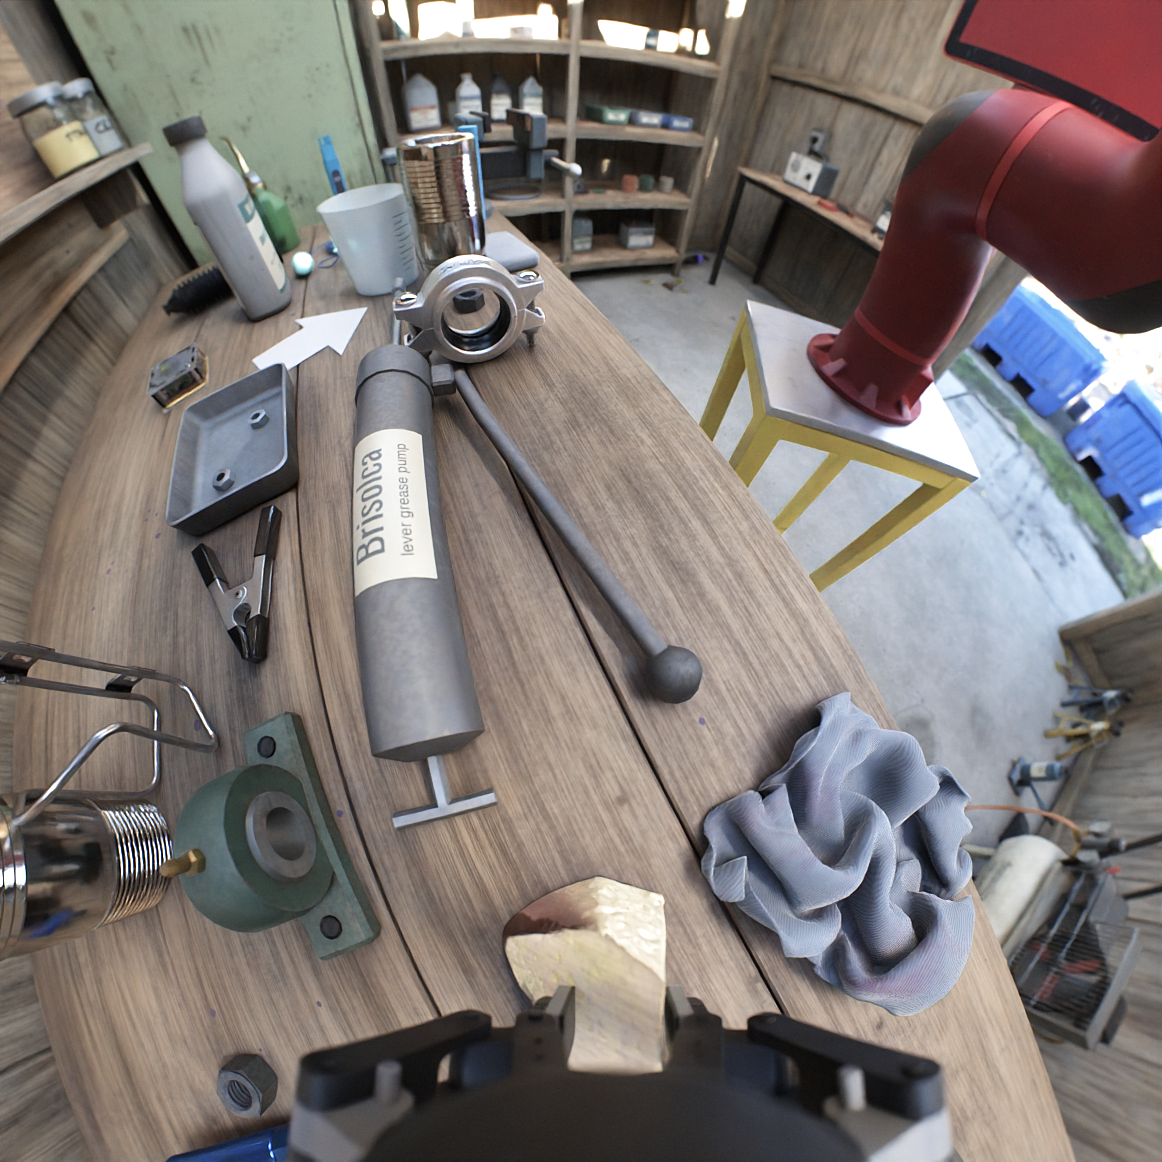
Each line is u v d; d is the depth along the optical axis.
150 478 0.229
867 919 0.133
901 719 1.105
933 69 0.764
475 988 0.133
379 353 0.221
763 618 0.230
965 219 0.214
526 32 0.819
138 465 0.233
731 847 0.168
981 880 0.705
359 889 0.141
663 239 2.322
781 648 0.223
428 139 0.238
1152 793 0.653
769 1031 0.064
